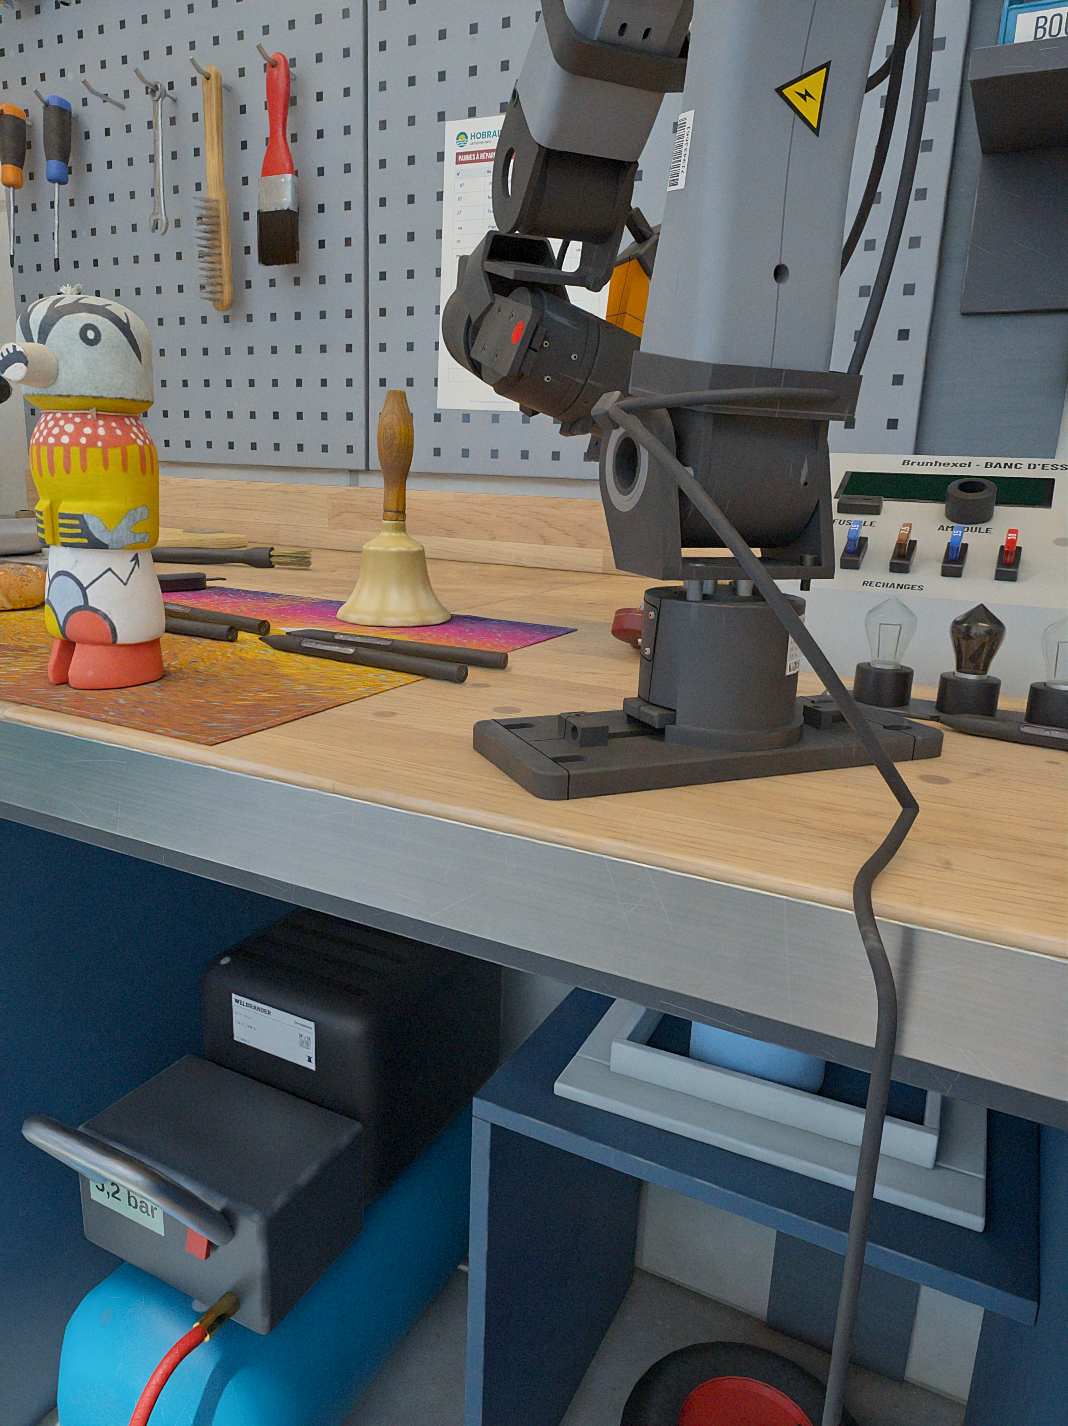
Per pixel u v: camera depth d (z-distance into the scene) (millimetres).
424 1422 1055
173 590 800
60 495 447
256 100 1154
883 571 569
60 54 1276
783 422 368
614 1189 1114
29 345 418
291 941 997
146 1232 838
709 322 345
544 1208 918
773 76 327
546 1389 1000
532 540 1102
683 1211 1218
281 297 1194
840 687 283
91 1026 1024
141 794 396
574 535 1078
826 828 322
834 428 933
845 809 341
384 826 341
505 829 320
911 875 286
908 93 850
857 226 413
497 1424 889
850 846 307
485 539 1130
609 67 442
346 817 348
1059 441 867
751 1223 1176
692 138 343
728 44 322
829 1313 1145
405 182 1087
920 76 327
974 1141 733
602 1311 1143
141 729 404
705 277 343
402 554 679
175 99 1206
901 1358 1114
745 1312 1208
